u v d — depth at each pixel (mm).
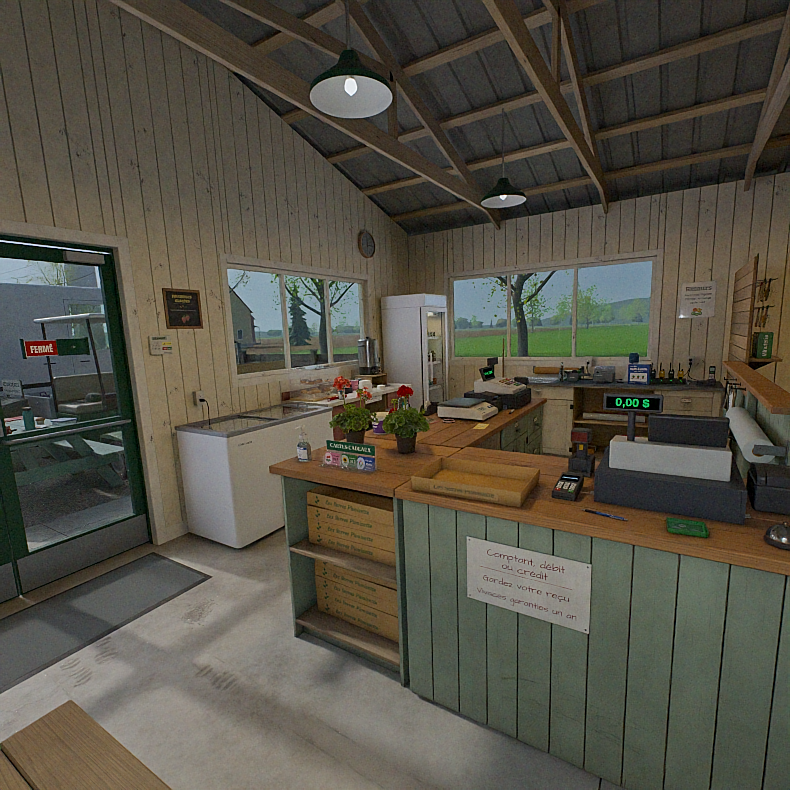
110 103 2887
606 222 4787
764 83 3208
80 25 2723
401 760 1584
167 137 3213
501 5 1868
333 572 2188
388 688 1906
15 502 2654
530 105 3658
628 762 1416
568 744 1517
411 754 1605
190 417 3487
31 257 2656
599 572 1370
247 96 3771
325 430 3835
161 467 3310
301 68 3554
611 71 3210
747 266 3447
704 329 4478
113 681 2004
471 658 1674
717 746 1270
